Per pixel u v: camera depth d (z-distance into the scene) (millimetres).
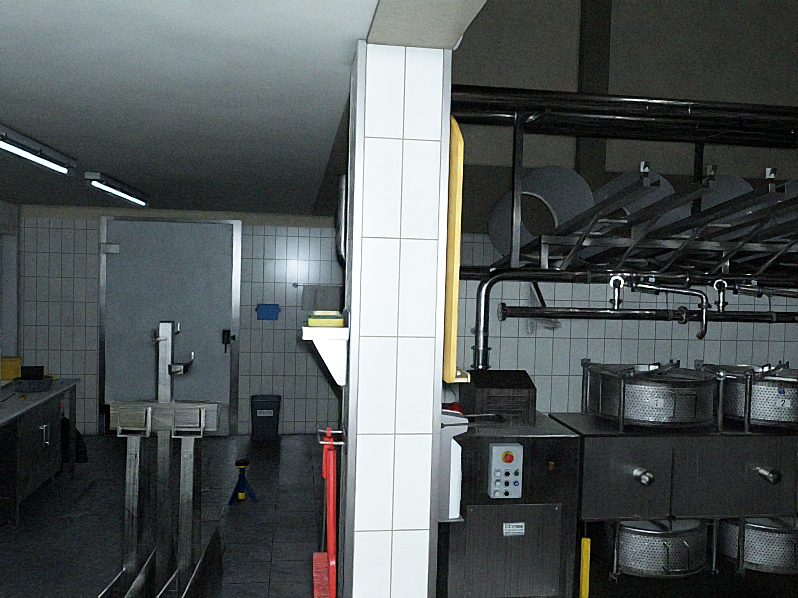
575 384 4828
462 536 3505
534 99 4587
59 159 3791
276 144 3371
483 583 3526
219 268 7539
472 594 3520
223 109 2646
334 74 2127
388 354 1838
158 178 4848
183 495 2299
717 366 4144
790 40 8444
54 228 7387
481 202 7903
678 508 3681
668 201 3964
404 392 1848
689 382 3593
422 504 1868
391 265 1830
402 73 1813
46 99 2563
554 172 5592
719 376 3665
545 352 4789
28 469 5062
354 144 1858
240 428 7739
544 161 8087
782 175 8502
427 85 1823
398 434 1851
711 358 4959
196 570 2340
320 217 7763
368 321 1828
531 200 7982
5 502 4763
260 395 7731
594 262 5962
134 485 2292
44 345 7422
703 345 4946
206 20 1688
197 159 3922
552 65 8053
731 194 5891
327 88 2295
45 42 1893
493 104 4579
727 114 4783
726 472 3710
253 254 7680
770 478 3726
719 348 4964
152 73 2172
